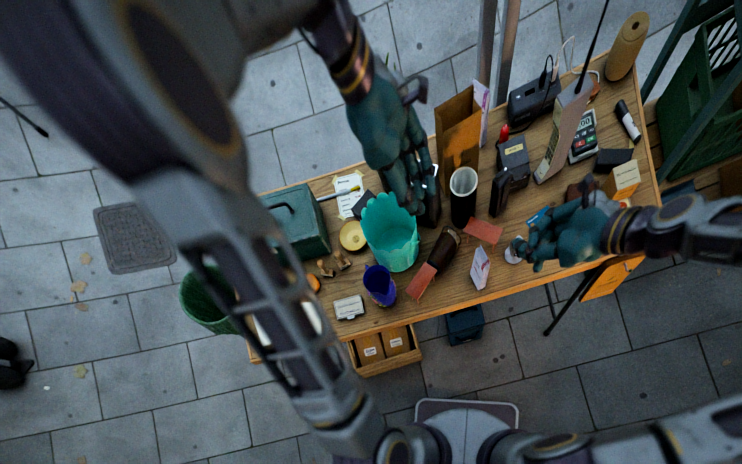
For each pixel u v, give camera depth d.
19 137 2.177
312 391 0.440
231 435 1.888
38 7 0.242
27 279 2.111
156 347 1.993
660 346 1.633
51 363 2.053
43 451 2.008
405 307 1.041
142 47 0.254
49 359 2.056
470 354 1.751
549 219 0.775
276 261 0.364
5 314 2.106
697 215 0.571
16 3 0.246
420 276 0.977
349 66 0.559
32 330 2.082
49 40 0.247
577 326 1.691
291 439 1.840
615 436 0.490
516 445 0.618
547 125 1.031
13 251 2.132
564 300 1.714
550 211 0.774
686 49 1.747
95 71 0.246
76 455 1.985
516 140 0.987
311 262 1.097
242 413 1.892
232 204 0.307
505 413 1.421
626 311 1.668
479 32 0.941
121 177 0.300
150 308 2.018
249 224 0.321
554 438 0.554
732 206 0.552
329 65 0.562
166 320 2.000
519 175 0.980
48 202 2.135
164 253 2.035
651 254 0.647
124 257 2.060
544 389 1.684
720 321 1.613
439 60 1.912
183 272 2.013
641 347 1.644
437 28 1.926
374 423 0.515
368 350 1.679
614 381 1.644
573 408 1.657
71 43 0.242
